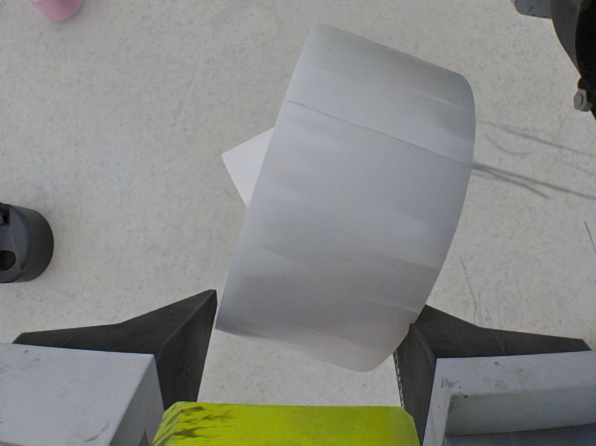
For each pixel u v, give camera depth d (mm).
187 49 390
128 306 368
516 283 369
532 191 376
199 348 127
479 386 79
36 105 386
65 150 381
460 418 79
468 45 390
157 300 368
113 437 68
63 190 378
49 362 85
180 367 107
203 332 132
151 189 377
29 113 385
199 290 369
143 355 89
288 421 57
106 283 370
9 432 66
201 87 386
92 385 80
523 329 365
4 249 340
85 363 86
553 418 79
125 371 84
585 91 106
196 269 371
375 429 55
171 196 377
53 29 393
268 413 58
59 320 366
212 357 364
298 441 53
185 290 369
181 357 109
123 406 75
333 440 53
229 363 363
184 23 392
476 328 106
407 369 114
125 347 96
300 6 394
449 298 368
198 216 375
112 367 85
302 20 392
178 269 371
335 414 58
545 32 391
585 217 374
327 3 394
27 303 368
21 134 383
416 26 391
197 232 374
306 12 393
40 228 355
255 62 388
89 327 106
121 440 71
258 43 390
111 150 381
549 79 387
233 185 377
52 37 392
